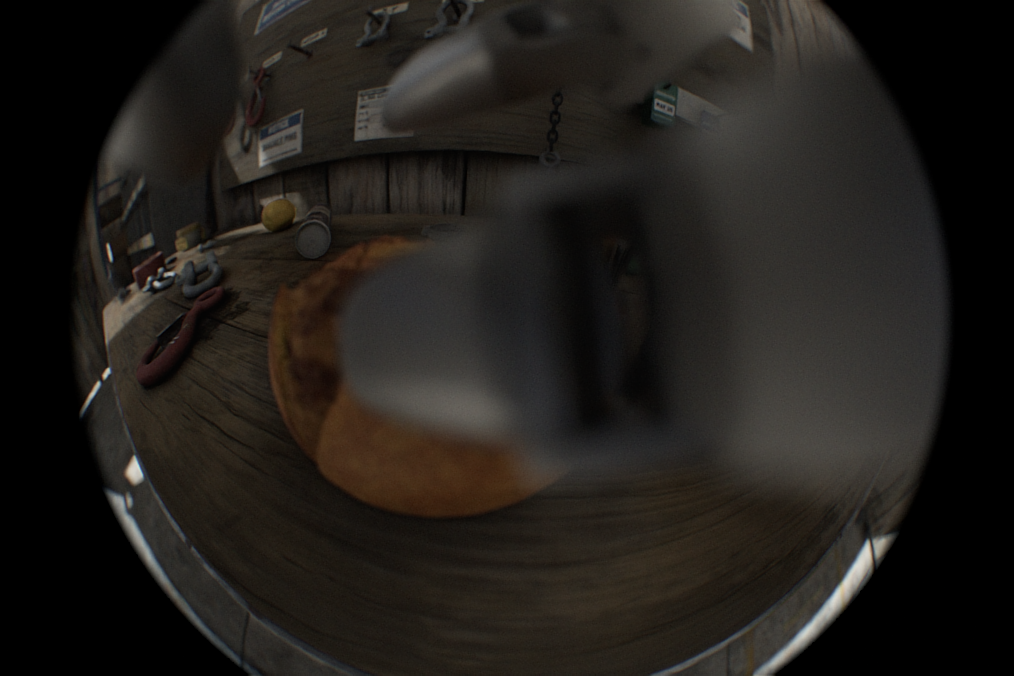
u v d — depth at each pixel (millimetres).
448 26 253
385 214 506
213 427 64
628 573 54
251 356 115
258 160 396
